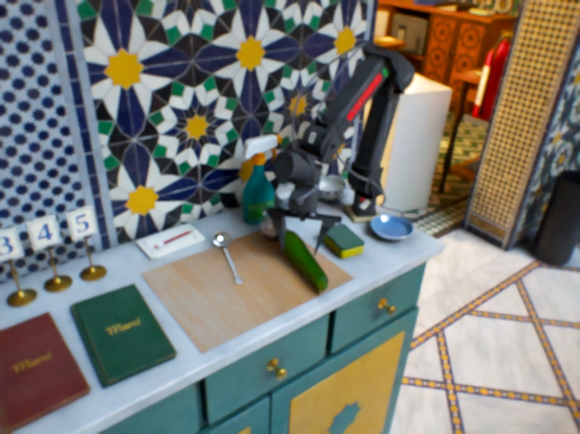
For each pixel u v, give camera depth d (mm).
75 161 969
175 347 856
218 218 1238
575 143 2570
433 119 2724
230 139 1179
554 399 1820
